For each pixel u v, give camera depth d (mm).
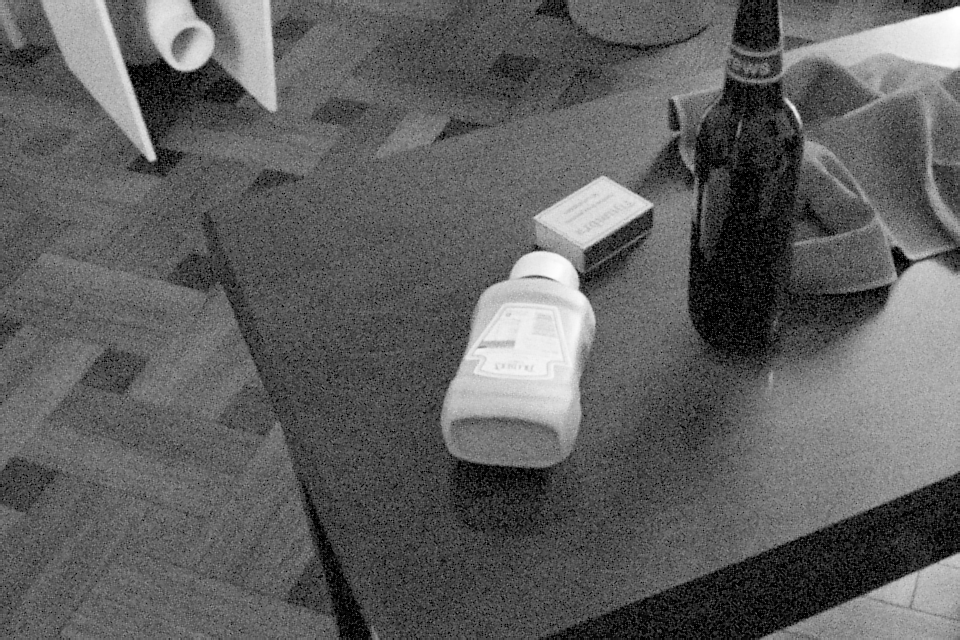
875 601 1605
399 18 2644
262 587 1634
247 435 1822
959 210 931
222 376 1907
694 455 770
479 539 728
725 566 712
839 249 856
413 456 773
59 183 2262
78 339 1969
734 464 765
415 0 2696
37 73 2534
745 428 785
